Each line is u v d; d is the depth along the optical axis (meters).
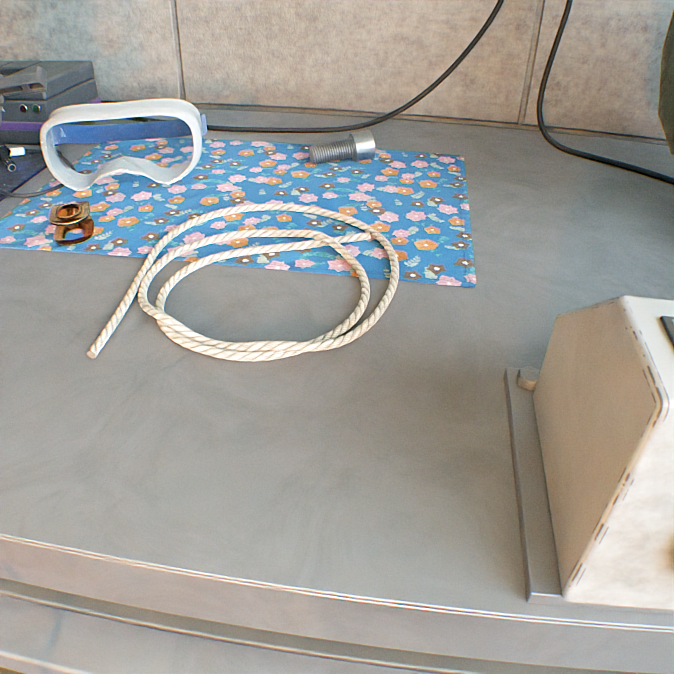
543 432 0.289
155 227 0.494
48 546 0.253
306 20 0.699
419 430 0.314
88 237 0.468
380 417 0.322
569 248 0.480
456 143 0.678
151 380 0.342
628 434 0.183
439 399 0.334
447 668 0.303
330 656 0.309
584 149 0.681
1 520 0.261
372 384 0.343
